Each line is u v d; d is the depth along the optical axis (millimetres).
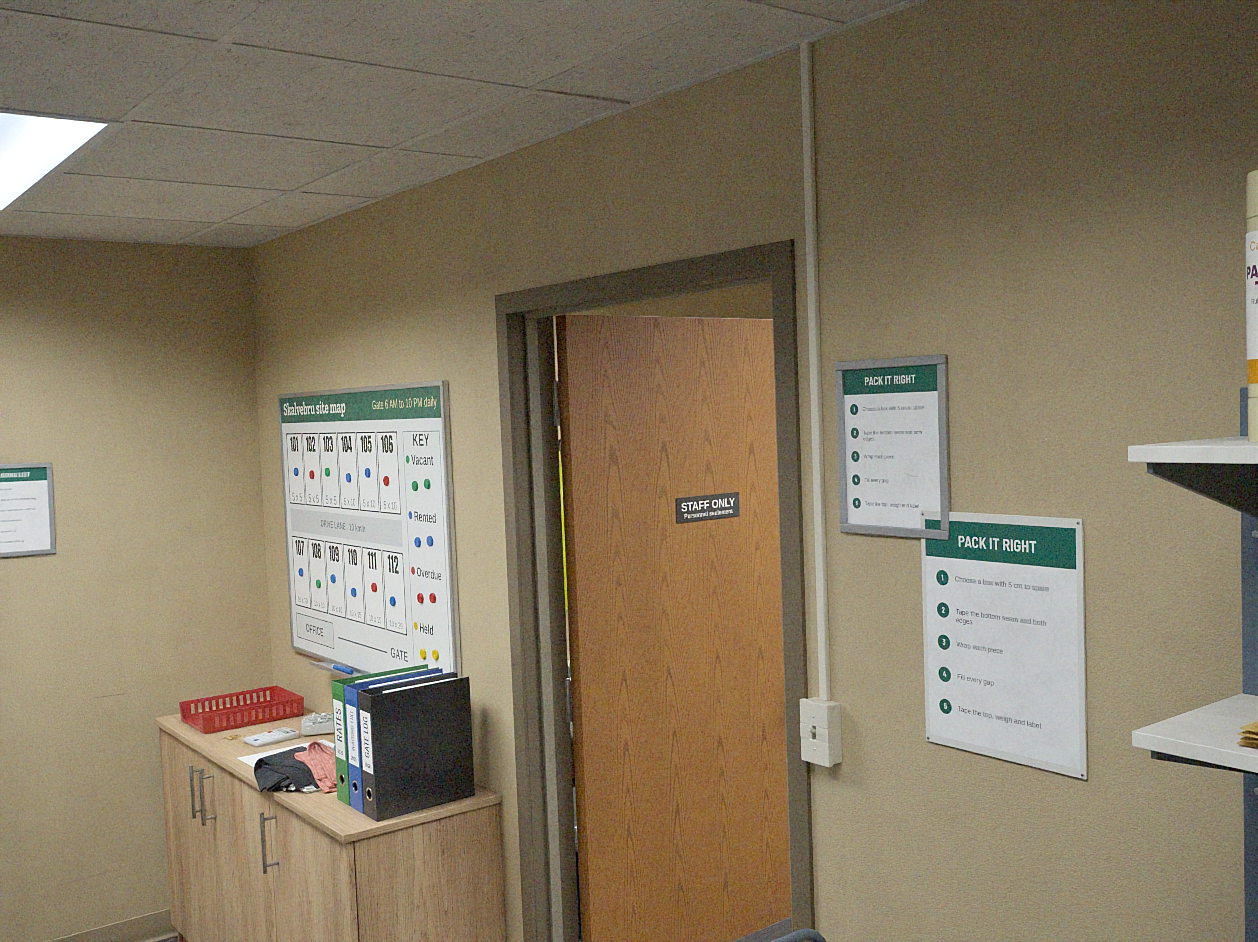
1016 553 1876
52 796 4057
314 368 4008
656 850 3287
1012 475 1880
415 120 2623
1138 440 1710
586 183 2723
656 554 3266
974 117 1893
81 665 4102
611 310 5407
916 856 2085
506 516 3075
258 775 3377
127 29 1942
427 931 3089
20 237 3960
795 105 2196
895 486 2063
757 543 3507
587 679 3126
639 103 2537
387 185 3341
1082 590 1790
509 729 3152
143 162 2933
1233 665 1623
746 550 3480
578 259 2768
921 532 2018
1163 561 1692
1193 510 1653
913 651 2060
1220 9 1580
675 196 2480
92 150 2777
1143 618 1722
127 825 4204
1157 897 1733
